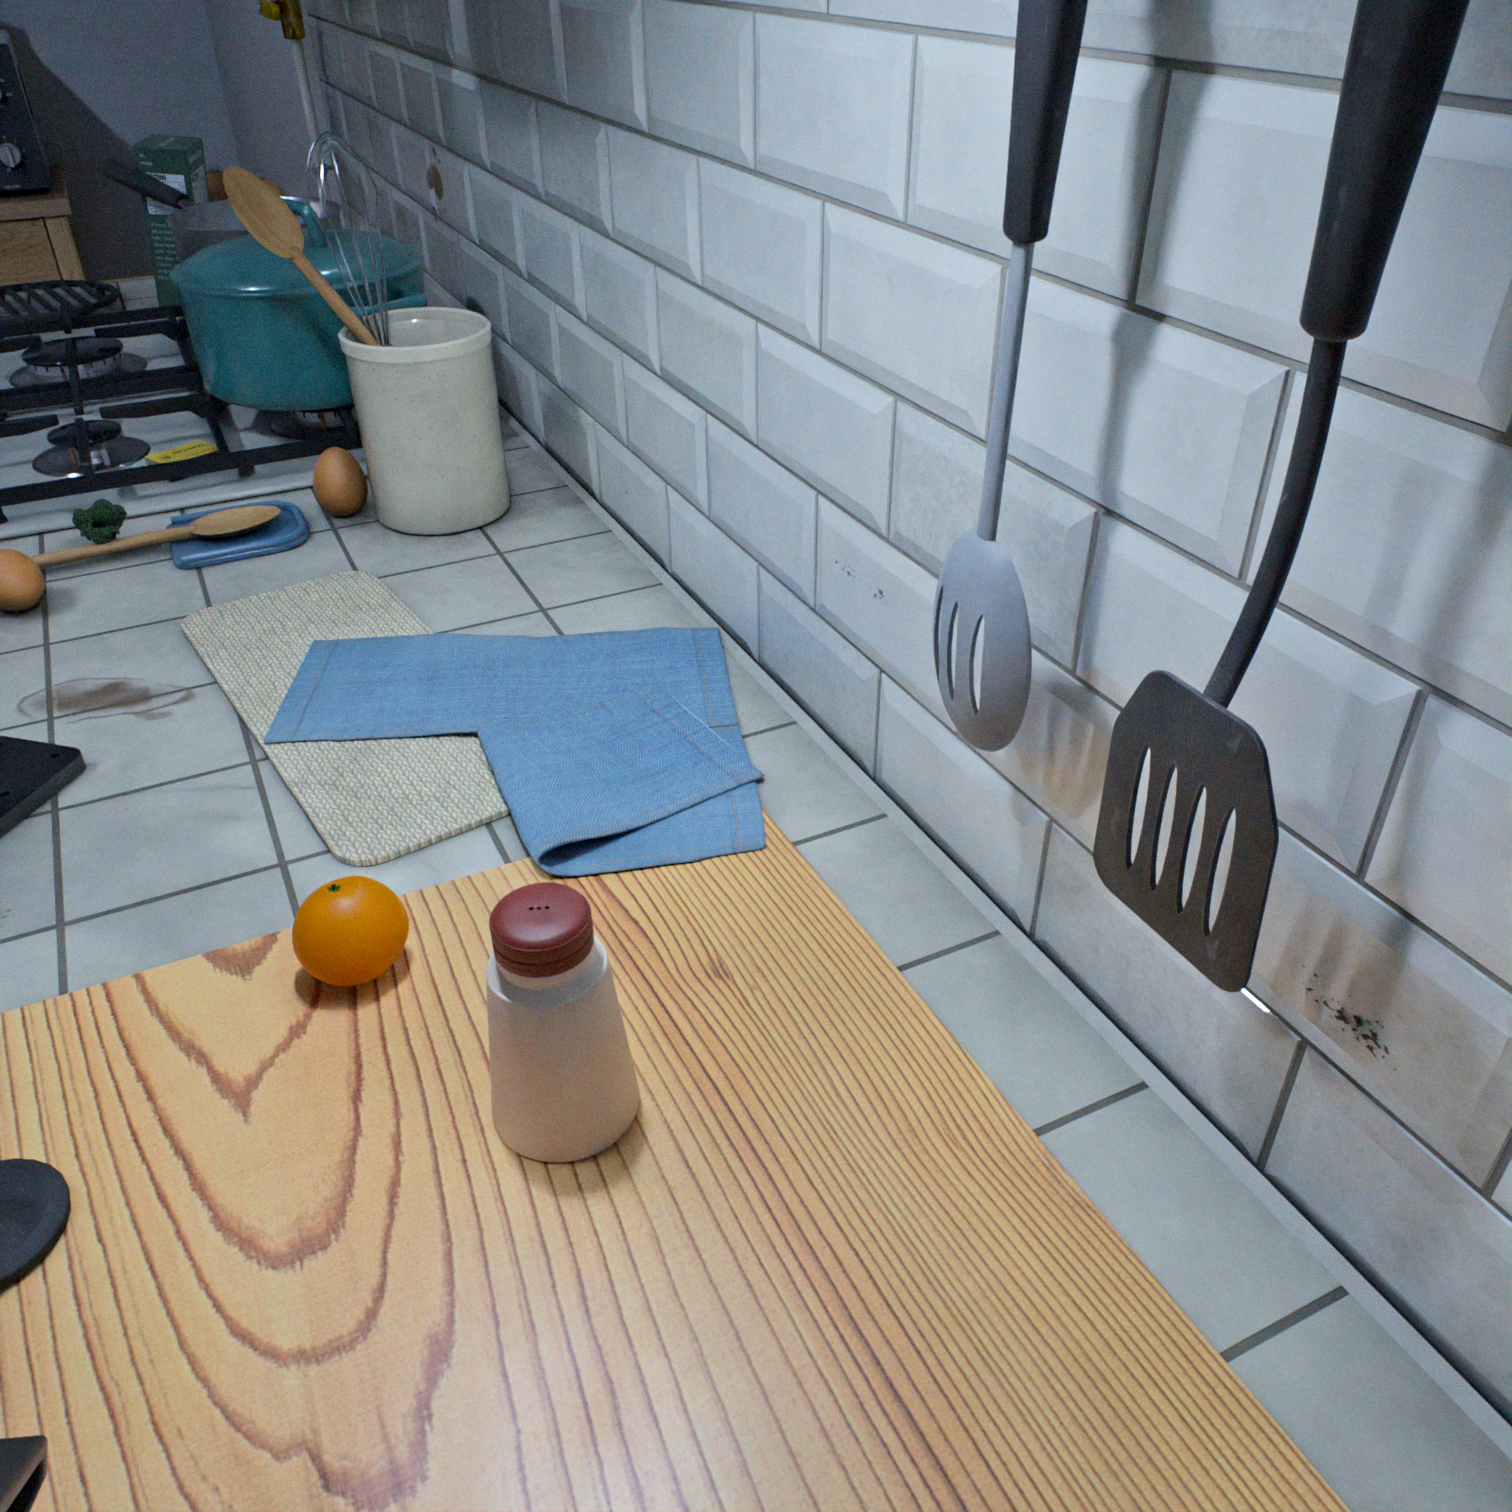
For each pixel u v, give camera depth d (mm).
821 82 577
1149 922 443
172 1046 560
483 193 1123
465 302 1291
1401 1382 430
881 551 642
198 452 1111
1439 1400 425
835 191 594
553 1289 460
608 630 880
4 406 1205
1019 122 401
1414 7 278
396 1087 539
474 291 1240
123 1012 577
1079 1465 407
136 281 1711
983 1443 413
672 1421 420
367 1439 416
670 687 809
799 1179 498
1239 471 412
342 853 667
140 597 928
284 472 1112
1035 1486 401
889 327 578
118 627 889
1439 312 334
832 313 622
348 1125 522
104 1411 424
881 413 606
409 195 1402
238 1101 534
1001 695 496
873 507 635
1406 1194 427
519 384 1177
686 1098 533
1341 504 379
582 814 678
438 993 585
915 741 657
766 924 623
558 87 886
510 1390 429
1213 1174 501
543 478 1113
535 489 1093
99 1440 416
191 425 1214
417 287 1145
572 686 810
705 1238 477
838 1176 499
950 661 513
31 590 889
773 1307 453
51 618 901
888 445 610
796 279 646
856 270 592
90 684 824
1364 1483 403
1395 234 340
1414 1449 412
